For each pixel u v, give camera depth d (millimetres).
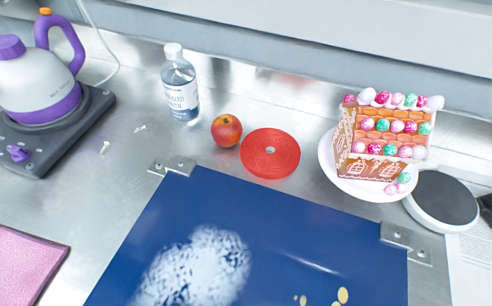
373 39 448
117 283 390
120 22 658
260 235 439
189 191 485
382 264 416
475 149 576
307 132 622
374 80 547
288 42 548
